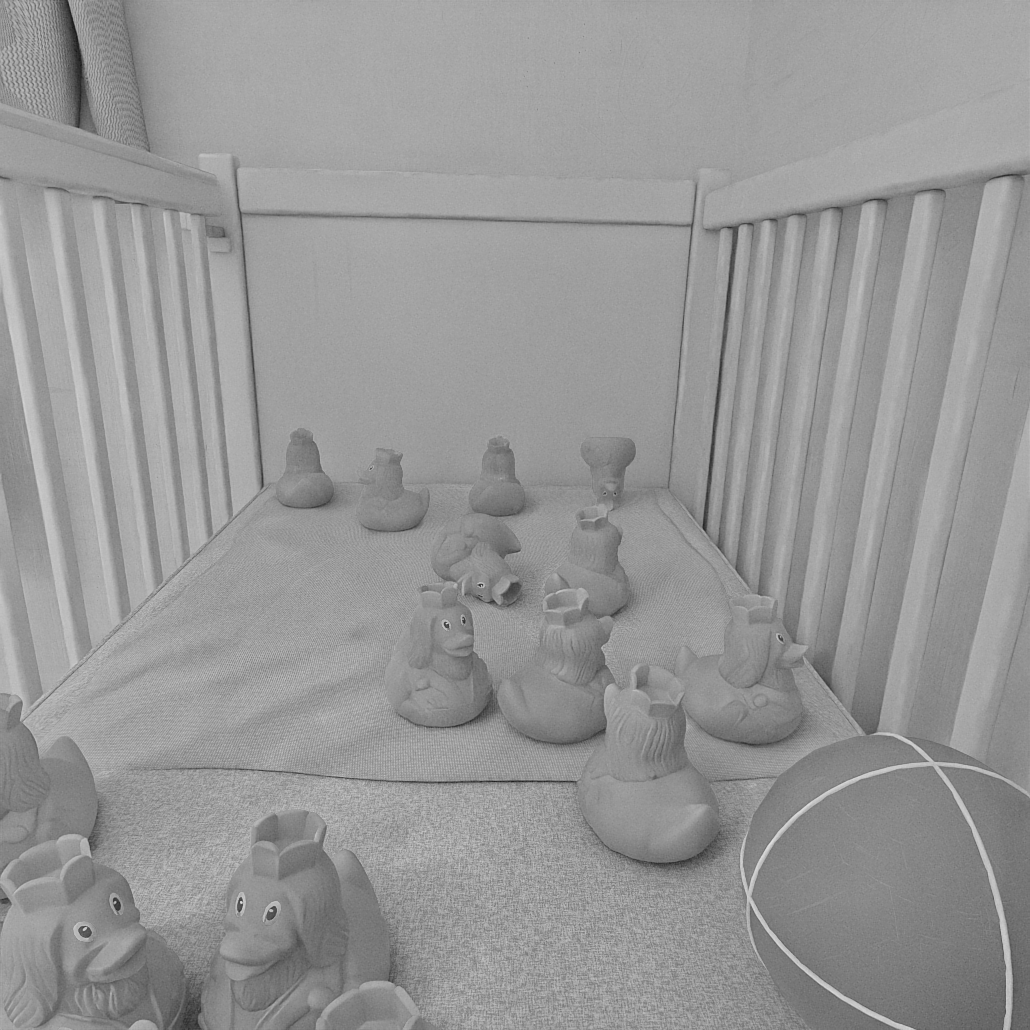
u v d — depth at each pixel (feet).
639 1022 0.995
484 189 3.186
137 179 2.370
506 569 2.198
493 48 3.210
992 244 1.378
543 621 1.593
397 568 2.467
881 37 2.104
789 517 2.316
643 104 3.292
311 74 3.222
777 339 2.415
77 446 3.686
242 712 1.655
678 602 2.262
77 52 2.995
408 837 1.315
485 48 3.209
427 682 1.579
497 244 3.279
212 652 1.906
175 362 3.576
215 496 3.783
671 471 3.604
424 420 3.508
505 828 1.342
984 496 1.635
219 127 3.274
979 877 0.790
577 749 1.553
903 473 1.959
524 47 3.212
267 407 3.470
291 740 1.559
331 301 3.334
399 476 2.787
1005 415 1.571
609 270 3.325
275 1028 0.878
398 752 1.529
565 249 3.293
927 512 1.568
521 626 2.087
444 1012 1.006
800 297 2.637
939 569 1.569
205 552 2.601
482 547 2.234
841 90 2.345
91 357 2.158
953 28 1.771
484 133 3.310
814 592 2.124
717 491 3.063
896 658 1.679
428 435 3.531
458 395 3.477
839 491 2.033
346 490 3.300
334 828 1.332
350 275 3.302
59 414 3.636
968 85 1.711
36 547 3.840
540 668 1.597
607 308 3.375
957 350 1.474
